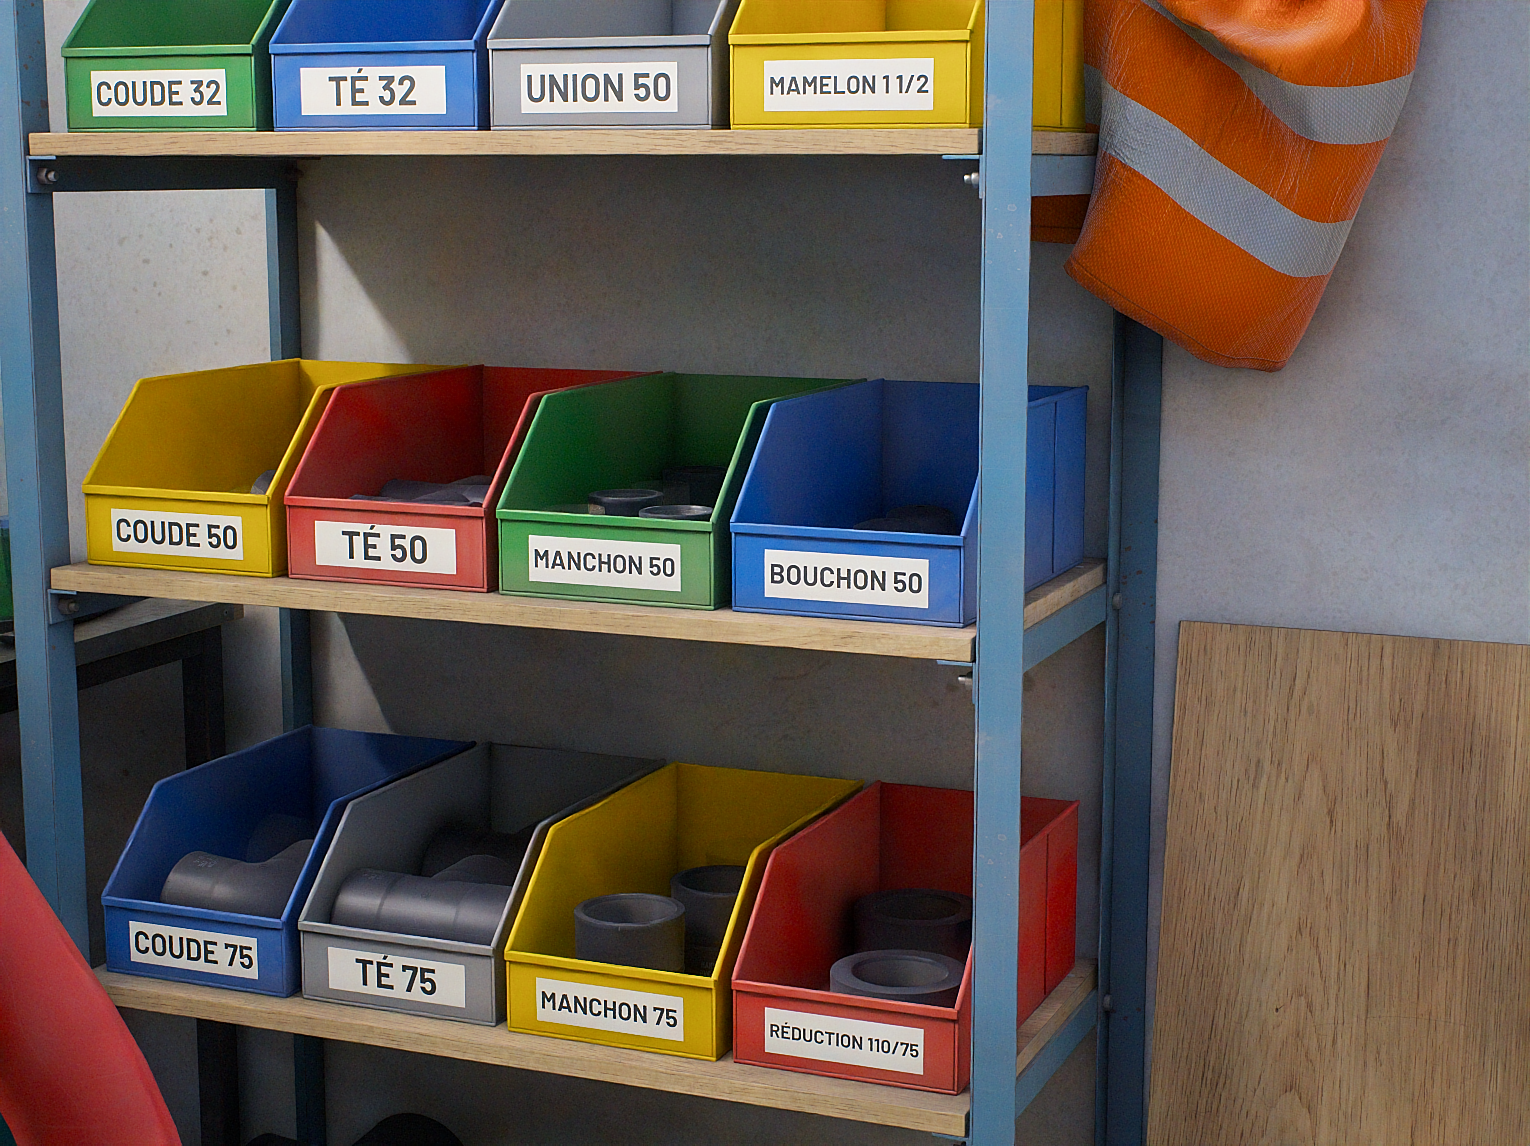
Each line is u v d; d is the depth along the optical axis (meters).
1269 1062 2.071
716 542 1.873
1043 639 1.931
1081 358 2.118
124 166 2.135
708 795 2.271
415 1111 2.502
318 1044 2.521
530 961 1.984
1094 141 1.992
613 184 2.260
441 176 2.326
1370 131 1.891
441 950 2.023
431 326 2.355
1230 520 2.090
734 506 1.901
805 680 2.263
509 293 2.318
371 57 1.920
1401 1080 2.030
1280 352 2.001
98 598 2.140
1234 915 2.083
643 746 2.338
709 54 1.809
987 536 1.753
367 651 2.439
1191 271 1.955
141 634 2.308
